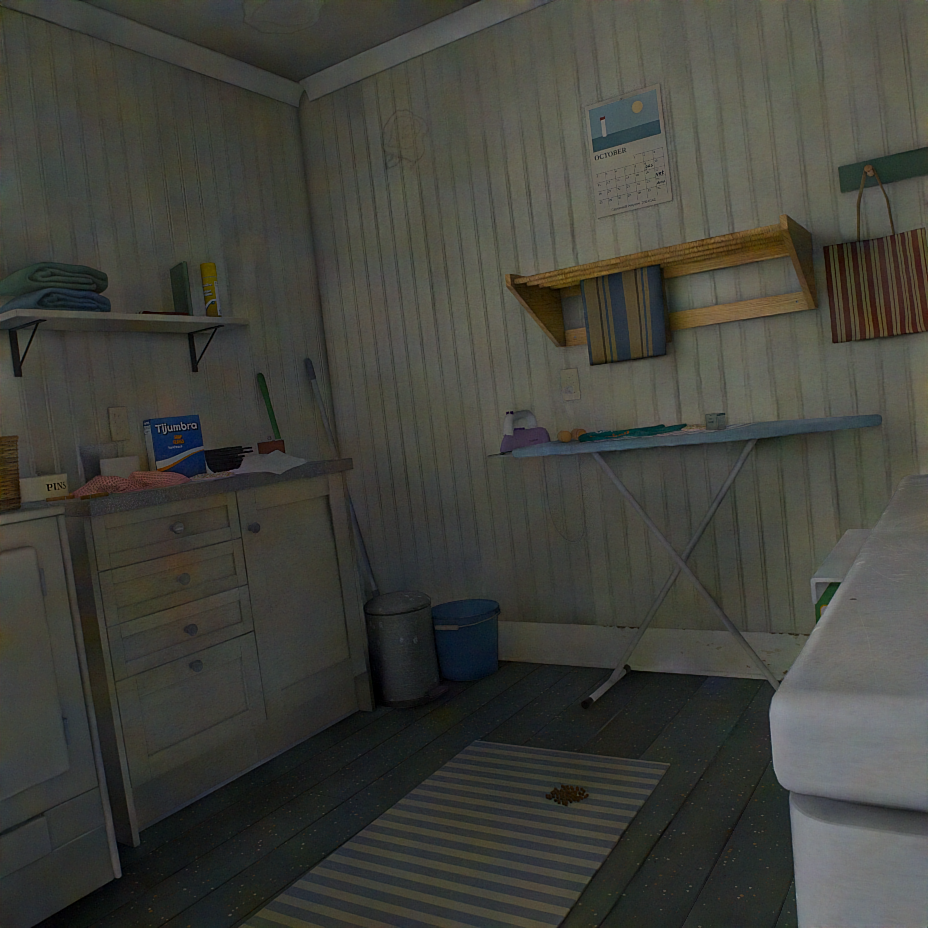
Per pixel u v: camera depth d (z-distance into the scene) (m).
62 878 1.747
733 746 2.252
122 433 2.749
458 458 3.332
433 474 3.409
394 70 3.290
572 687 2.888
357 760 2.462
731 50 2.582
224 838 2.054
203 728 2.269
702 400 2.766
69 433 2.591
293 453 3.435
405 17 3.041
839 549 0.816
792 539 2.655
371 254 3.456
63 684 1.788
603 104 2.828
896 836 0.383
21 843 1.664
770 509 2.683
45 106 2.580
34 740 1.689
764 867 1.659
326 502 2.756
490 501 3.272
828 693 0.404
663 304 2.721
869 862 0.391
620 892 1.638
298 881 1.802
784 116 2.521
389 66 3.293
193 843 2.044
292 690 2.555
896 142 2.361
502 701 2.831
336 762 2.465
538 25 2.931
